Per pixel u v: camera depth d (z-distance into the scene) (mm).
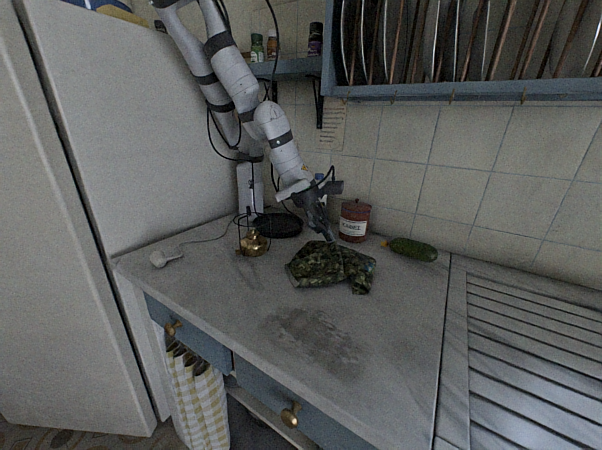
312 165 893
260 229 807
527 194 603
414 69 473
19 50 457
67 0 676
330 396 339
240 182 859
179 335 610
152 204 735
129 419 883
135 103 636
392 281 593
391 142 727
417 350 414
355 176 820
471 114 609
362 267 591
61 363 778
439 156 674
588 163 532
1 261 627
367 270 585
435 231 743
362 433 315
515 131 577
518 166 595
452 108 625
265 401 482
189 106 761
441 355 412
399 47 597
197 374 651
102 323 694
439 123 650
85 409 875
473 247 703
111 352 742
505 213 638
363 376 368
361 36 464
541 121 549
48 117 513
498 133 594
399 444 292
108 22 554
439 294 553
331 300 522
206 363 643
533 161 578
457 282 599
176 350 701
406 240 689
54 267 624
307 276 589
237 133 797
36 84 488
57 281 642
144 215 723
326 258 625
